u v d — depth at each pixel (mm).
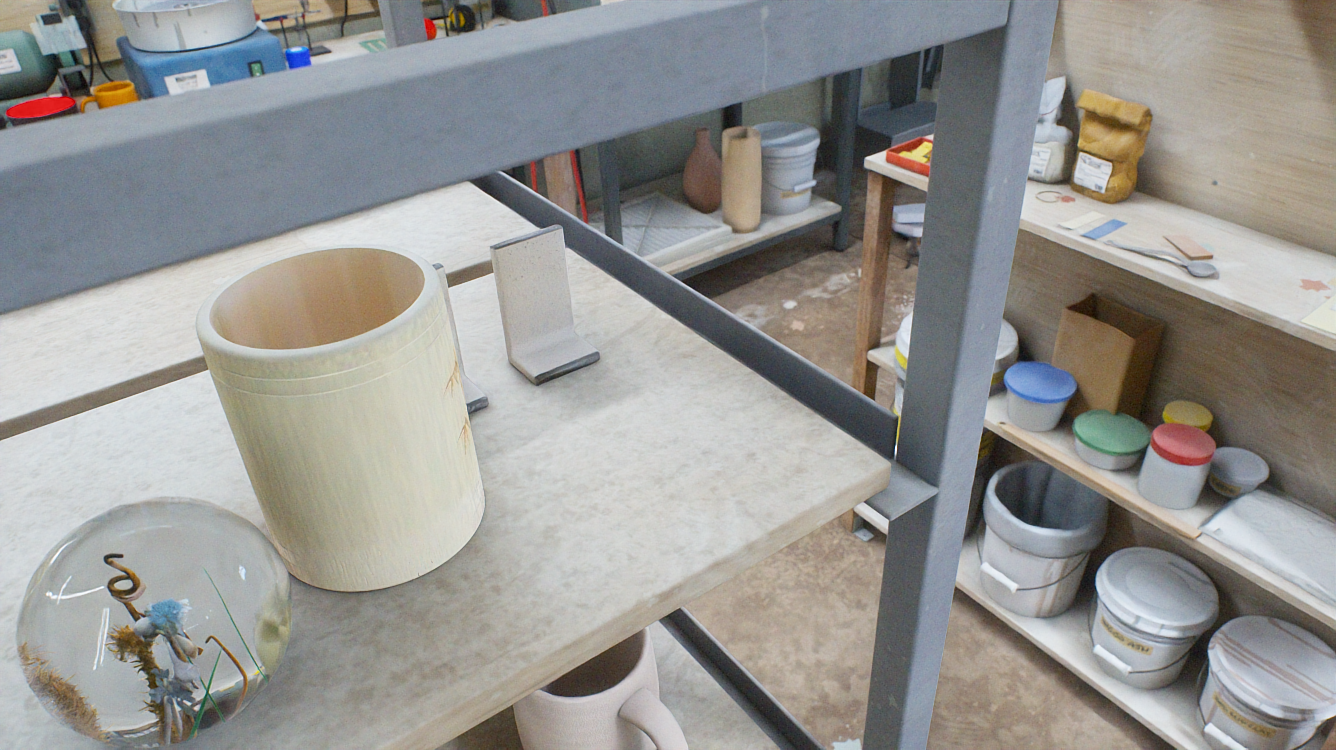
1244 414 1553
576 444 412
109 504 392
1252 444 1561
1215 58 1392
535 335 464
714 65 235
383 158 197
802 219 3214
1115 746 1742
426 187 205
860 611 2030
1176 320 1591
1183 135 1470
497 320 502
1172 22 1423
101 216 171
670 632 677
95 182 168
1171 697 1717
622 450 407
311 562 340
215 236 184
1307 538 1436
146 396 457
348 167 193
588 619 331
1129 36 1483
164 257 180
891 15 263
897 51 271
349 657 321
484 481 394
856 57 262
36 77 2049
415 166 201
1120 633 1694
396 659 320
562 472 397
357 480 318
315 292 356
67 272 172
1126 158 1481
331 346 293
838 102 3815
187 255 183
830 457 397
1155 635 1648
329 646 326
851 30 257
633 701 514
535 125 214
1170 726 1669
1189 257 1365
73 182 166
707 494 382
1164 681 1721
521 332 458
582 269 545
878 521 2123
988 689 1855
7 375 477
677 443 409
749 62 241
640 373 455
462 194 641
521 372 458
